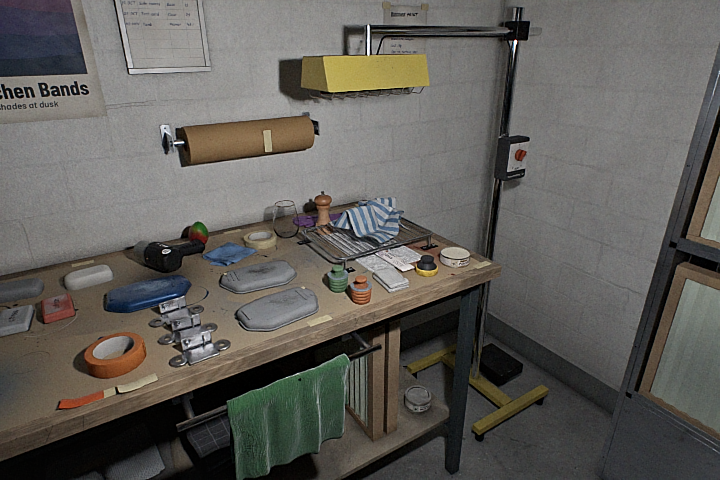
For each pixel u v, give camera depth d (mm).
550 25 1830
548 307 2150
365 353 1073
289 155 1681
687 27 1439
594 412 1998
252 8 1442
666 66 1513
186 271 1327
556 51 1832
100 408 829
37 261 1359
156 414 1680
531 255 2168
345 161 1821
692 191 1230
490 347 2223
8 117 1208
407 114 1907
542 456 1787
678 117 1516
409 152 1982
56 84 1239
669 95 1524
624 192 1724
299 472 1446
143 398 867
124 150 1383
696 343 1326
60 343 1009
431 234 1452
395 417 1574
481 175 2279
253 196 1660
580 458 1777
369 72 1202
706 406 1340
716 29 1378
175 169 1482
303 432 1041
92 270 1273
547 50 1865
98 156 1352
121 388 865
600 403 2020
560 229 1999
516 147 1601
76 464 1431
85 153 1331
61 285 1255
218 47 1427
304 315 1093
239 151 1438
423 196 2115
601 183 1793
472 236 2402
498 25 2009
